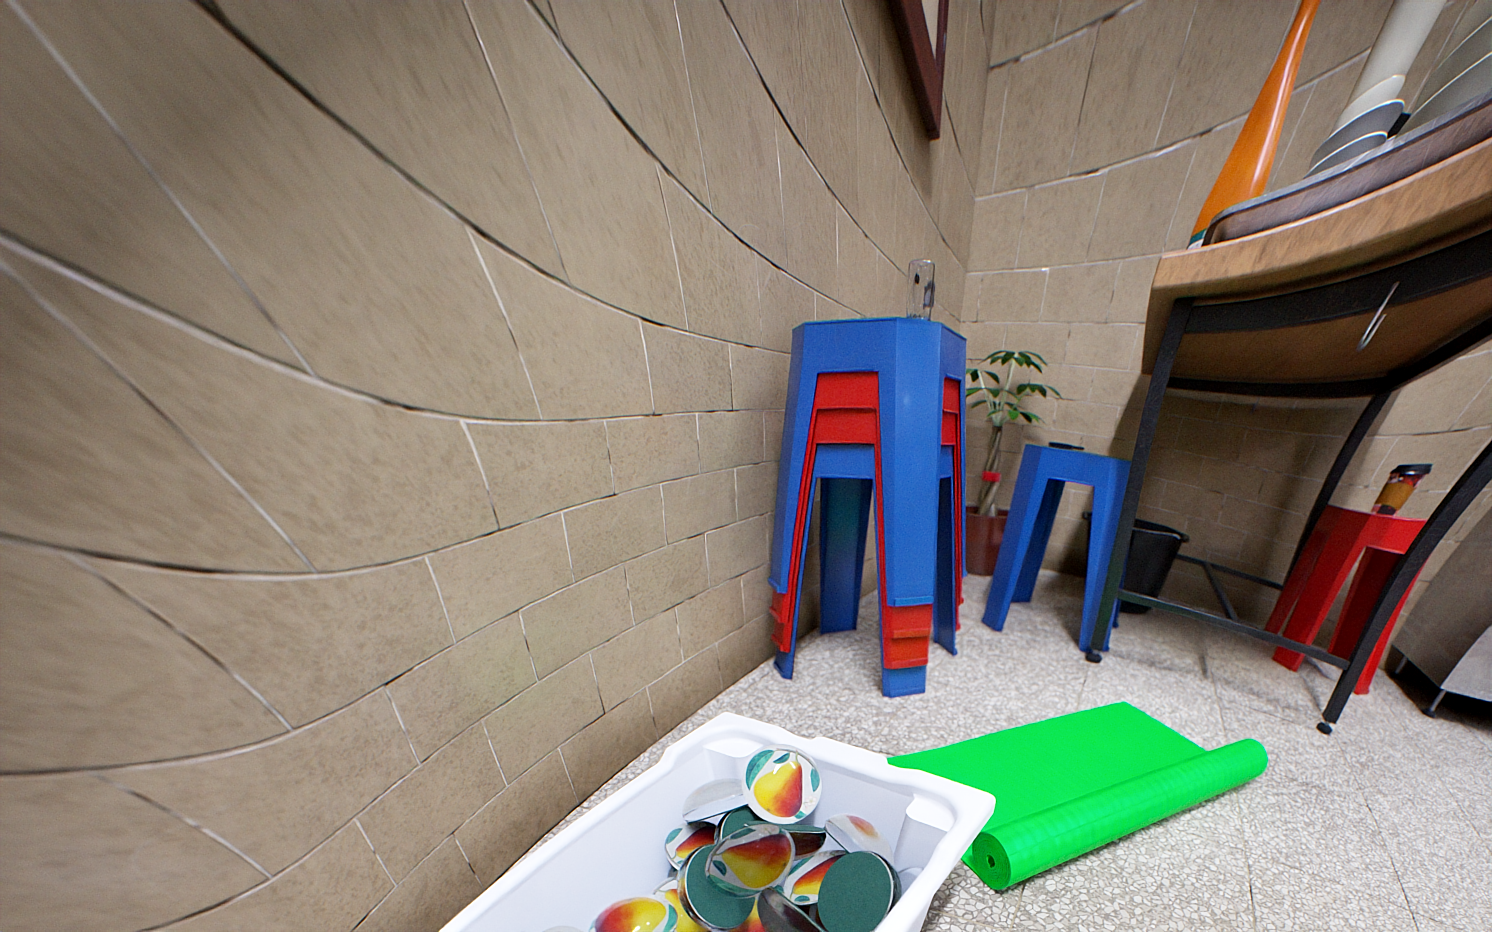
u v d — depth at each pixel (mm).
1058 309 1248
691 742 618
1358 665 974
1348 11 996
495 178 410
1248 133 783
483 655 542
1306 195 626
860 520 1073
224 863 355
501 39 415
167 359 309
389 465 377
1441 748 1171
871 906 505
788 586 947
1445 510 754
